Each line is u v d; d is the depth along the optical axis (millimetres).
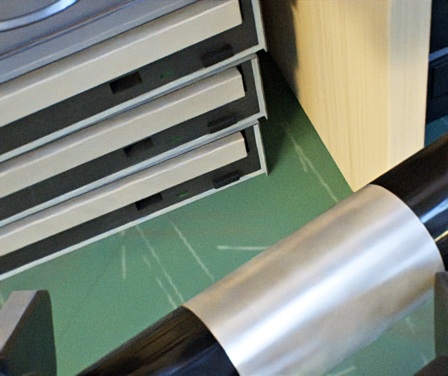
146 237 436
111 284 426
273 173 446
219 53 365
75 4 349
